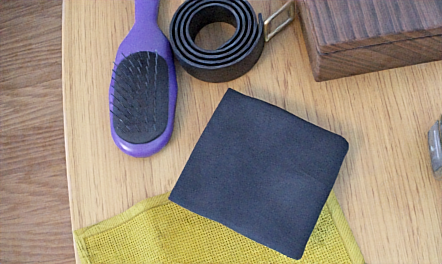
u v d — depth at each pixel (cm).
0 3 160.2
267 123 49.5
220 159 48.2
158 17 54.8
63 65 54.0
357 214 49.9
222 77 51.5
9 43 156.4
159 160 51.4
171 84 51.6
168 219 49.8
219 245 49.5
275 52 53.6
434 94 52.4
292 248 45.8
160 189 50.8
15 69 154.2
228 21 53.6
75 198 50.8
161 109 50.4
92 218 50.3
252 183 47.6
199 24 53.0
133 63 51.3
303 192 47.4
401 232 49.5
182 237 49.6
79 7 55.5
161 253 48.8
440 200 50.1
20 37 156.7
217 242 49.5
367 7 45.6
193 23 51.7
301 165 48.2
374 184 50.5
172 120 51.1
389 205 50.1
